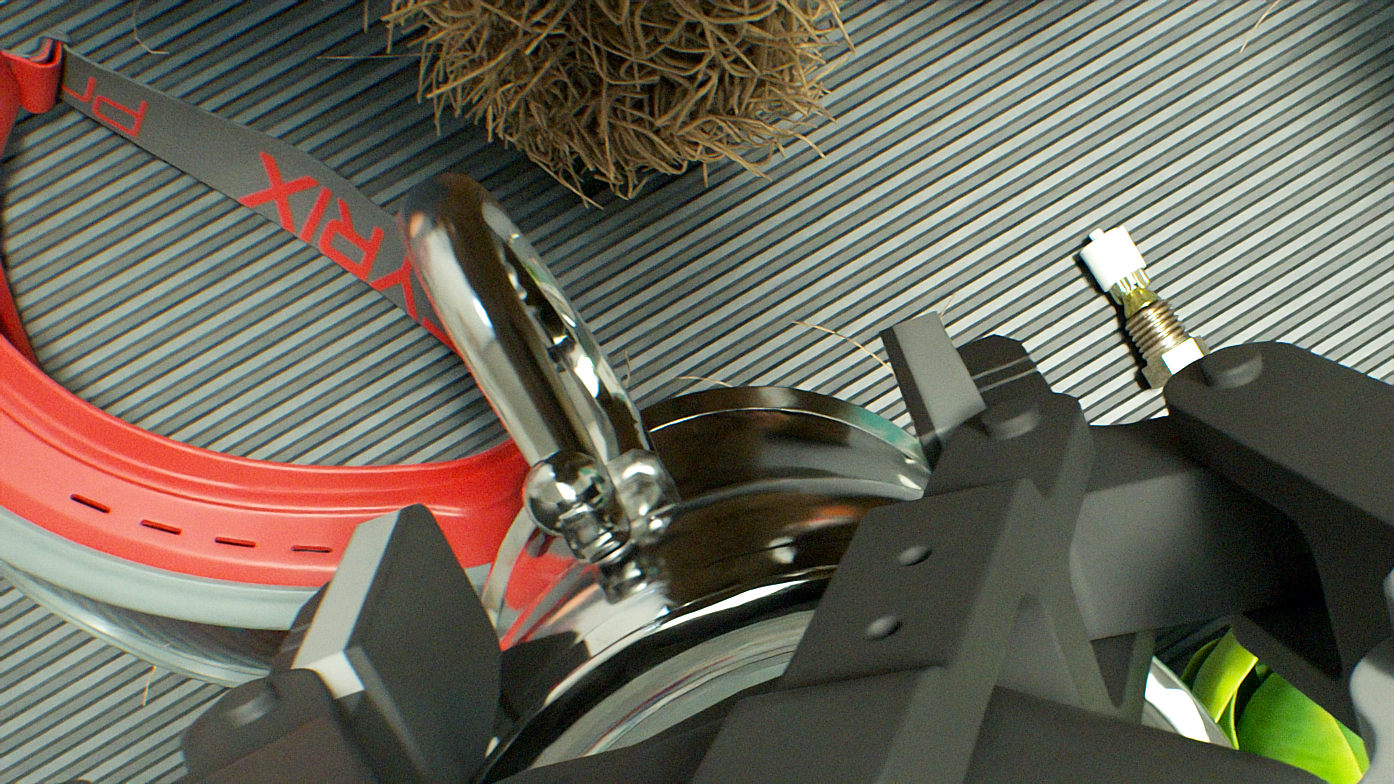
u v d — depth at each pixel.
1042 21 0.375
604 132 0.274
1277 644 0.132
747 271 0.365
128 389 0.350
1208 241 0.377
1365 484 0.109
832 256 0.368
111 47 0.353
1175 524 0.133
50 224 0.350
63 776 0.346
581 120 0.288
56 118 0.351
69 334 0.350
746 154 0.366
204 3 0.355
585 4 0.223
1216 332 0.376
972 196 0.372
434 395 0.357
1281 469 0.115
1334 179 0.381
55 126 0.351
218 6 0.356
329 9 0.358
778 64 0.261
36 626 0.347
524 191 0.361
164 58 0.354
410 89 0.359
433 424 0.357
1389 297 0.381
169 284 0.352
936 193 0.371
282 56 0.357
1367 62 0.383
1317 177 0.380
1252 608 0.136
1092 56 0.376
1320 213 0.380
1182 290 0.376
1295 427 0.120
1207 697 0.274
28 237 0.350
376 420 0.356
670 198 0.364
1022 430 0.135
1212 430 0.124
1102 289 0.374
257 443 0.353
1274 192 0.379
